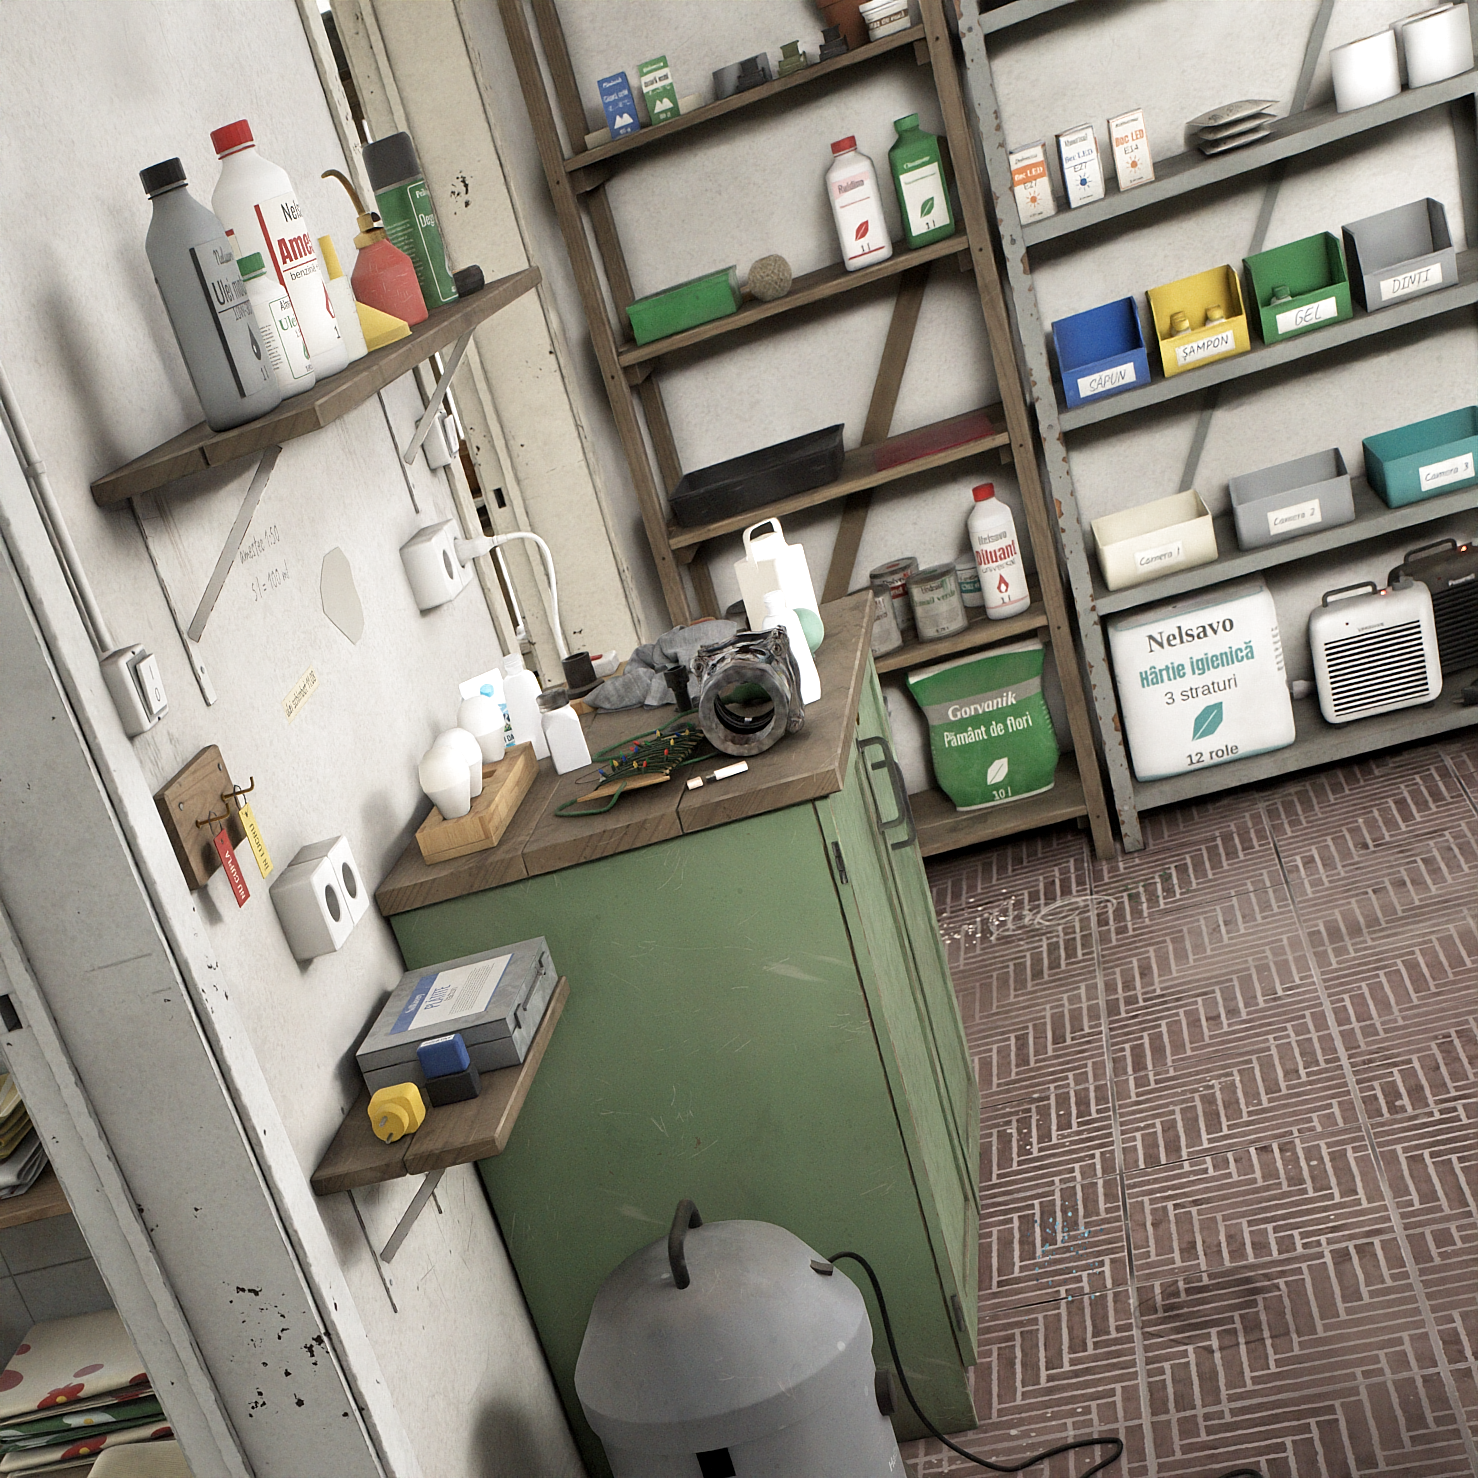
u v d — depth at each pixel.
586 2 4.301
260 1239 2.245
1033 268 4.385
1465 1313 2.765
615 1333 2.524
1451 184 4.184
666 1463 2.524
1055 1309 3.095
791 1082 2.706
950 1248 2.813
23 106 2.151
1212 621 4.325
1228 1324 2.919
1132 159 3.964
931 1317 2.832
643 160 4.419
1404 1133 3.194
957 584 4.405
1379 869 4.036
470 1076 2.360
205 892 2.216
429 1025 2.450
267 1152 2.212
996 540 4.325
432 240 2.796
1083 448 4.531
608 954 2.668
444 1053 2.353
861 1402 2.543
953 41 4.220
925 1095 2.919
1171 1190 3.275
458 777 2.652
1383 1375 2.710
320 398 2.084
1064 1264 3.193
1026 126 4.267
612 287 4.500
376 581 2.915
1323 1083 3.404
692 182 4.423
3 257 2.050
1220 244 4.305
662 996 2.682
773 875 2.580
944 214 4.065
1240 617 4.310
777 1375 2.456
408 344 2.387
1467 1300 2.787
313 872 2.370
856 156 4.061
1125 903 4.300
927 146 4.016
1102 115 4.234
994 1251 3.293
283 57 2.951
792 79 3.952
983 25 3.857
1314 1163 3.205
